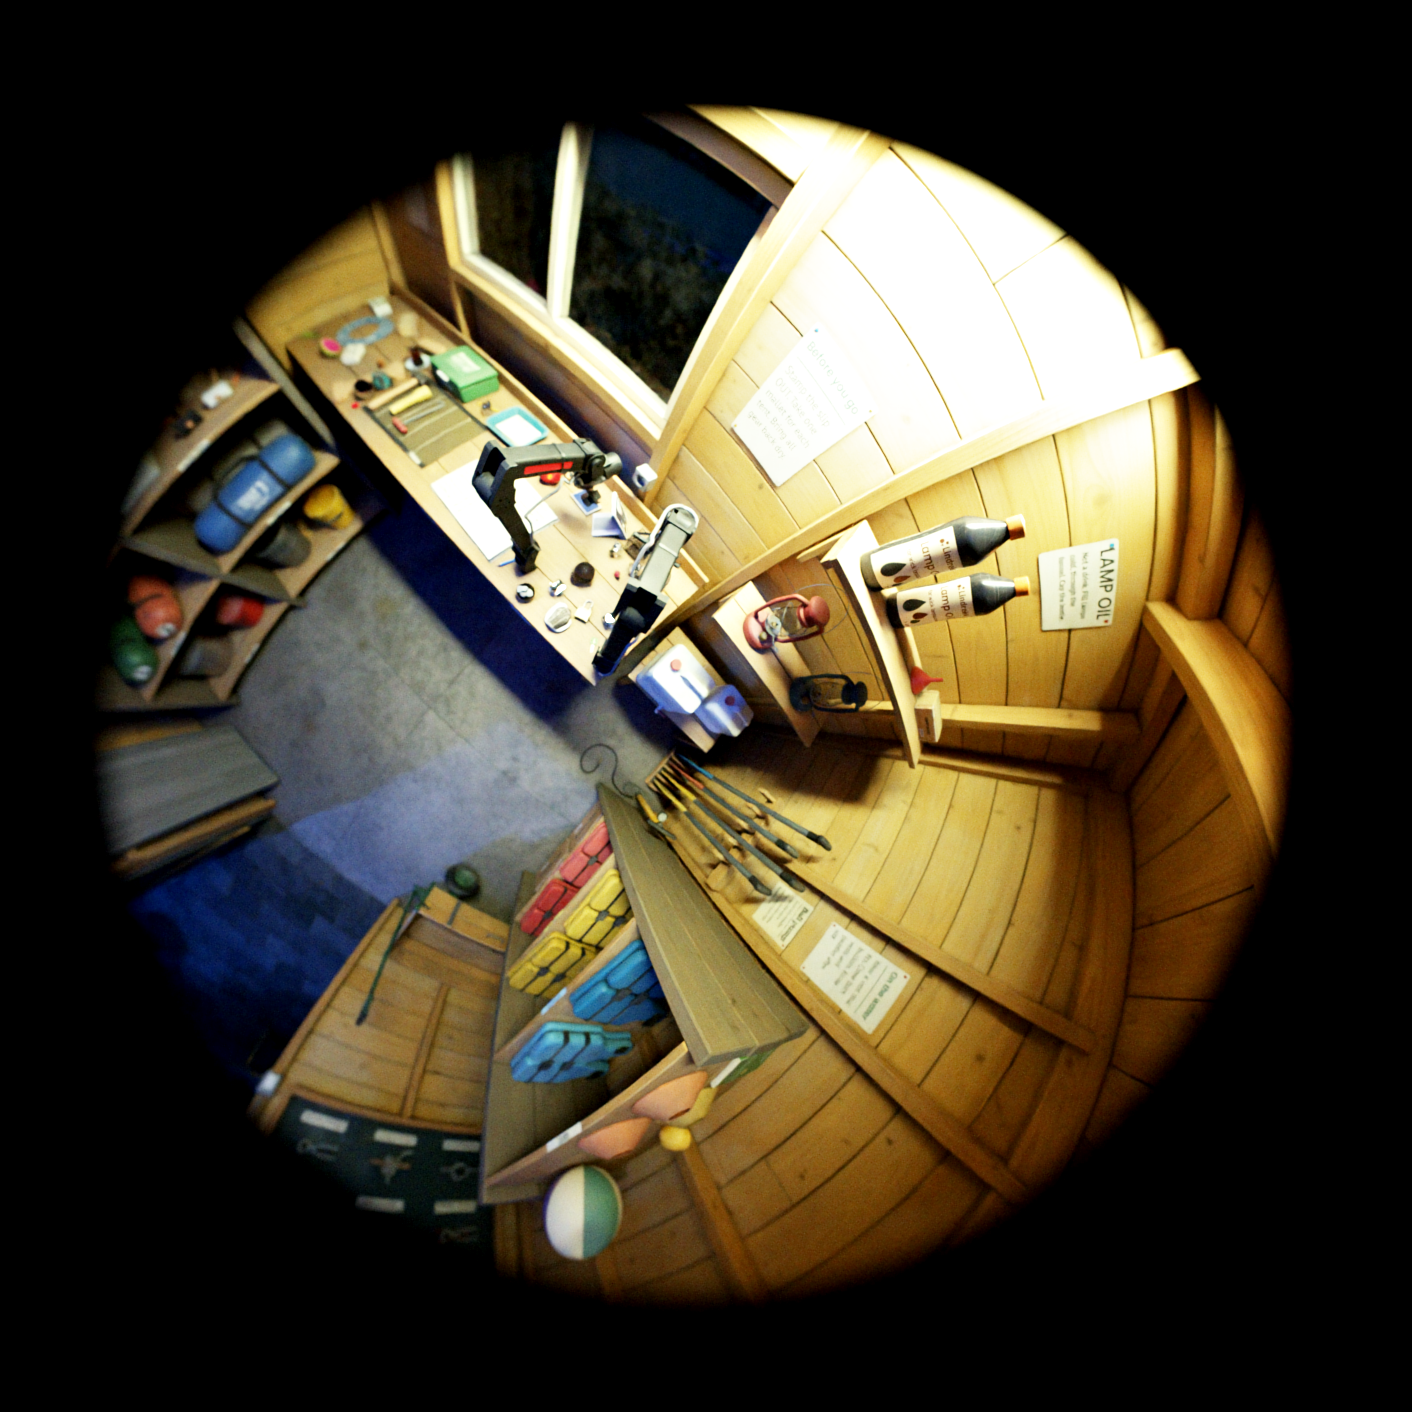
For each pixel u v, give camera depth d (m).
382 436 0.346
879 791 0.901
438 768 1.195
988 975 0.278
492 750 1.357
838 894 0.686
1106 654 0.201
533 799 1.486
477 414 0.487
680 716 1.397
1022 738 0.470
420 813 1.132
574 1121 0.304
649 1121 0.232
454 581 1.160
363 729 0.949
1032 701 0.396
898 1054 0.277
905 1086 0.196
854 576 0.374
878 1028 0.353
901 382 0.197
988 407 0.144
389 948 0.599
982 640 0.430
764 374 0.304
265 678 0.565
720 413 0.426
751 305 0.177
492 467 0.309
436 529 1.049
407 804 1.092
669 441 0.509
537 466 0.343
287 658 0.647
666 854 1.275
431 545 1.052
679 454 0.588
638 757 1.808
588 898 0.839
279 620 0.588
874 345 0.171
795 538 0.559
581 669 0.787
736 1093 0.375
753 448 0.465
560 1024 0.467
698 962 0.501
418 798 1.129
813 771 1.240
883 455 0.320
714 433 0.481
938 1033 0.260
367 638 0.929
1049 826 0.365
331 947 0.675
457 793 1.253
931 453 0.258
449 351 0.315
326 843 0.782
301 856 0.672
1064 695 0.316
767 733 1.715
